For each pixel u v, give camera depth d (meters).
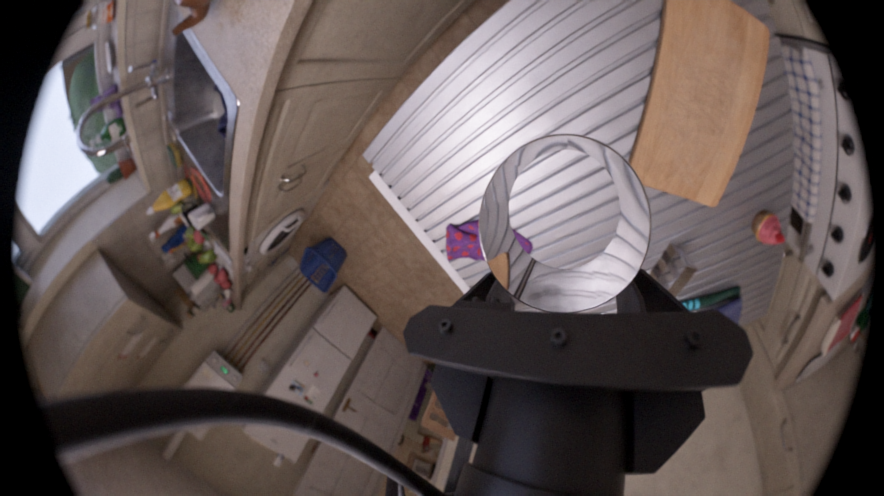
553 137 0.084
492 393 0.079
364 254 1.989
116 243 0.511
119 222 0.488
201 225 0.660
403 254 1.816
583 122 0.304
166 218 0.833
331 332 2.084
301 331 2.274
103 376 0.396
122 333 0.527
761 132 0.158
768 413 0.328
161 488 0.496
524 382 0.067
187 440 1.053
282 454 1.319
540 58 0.279
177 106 0.426
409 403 2.647
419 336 0.078
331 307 2.175
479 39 0.281
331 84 0.554
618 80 0.247
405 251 1.787
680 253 0.323
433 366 3.053
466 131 0.380
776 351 0.344
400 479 0.058
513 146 0.369
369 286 2.290
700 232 0.311
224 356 1.629
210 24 0.236
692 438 0.700
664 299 0.076
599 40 0.224
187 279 1.267
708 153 0.225
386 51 0.609
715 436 0.599
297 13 0.234
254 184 0.650
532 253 0.491
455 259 0.581
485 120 0.358
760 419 0.379
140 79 0.276
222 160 0.626
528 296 0.116
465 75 0.321
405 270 1.931
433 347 0.072
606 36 0.217
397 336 2.809
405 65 0.803
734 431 0.521
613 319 0.053
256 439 1.227
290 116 0.525
